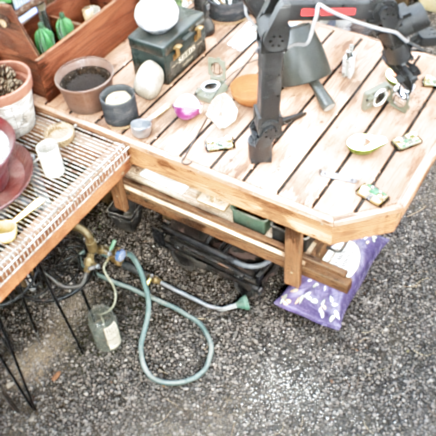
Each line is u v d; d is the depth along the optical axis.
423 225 2.663
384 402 2.175
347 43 2.118
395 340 2.328
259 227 1.920
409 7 1.542
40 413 2.214
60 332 2.428
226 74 2.044
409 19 1.533
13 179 1.790
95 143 1.893
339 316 2.325
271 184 1.722
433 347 2.295
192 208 1.994
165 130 1.888
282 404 2.190
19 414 2.214
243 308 2.418
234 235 1.964
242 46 2.134
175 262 2.616
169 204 2.041
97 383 2.285
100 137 1.957
